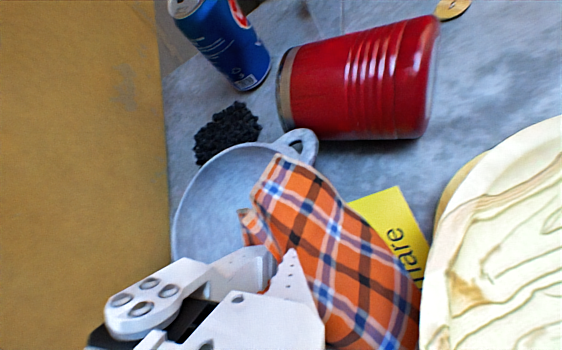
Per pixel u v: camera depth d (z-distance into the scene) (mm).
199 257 272
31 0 338
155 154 400
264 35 392
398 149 252
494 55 241
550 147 141
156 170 388
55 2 366
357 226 222
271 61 369
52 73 318
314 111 225
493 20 250
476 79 241
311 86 220
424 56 181
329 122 226
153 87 464
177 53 587
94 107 345
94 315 256
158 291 96
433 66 224
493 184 140
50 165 274
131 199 334
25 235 237
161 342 82
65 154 290
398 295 191
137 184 350
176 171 395
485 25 252
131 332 84
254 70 340
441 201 197
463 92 242
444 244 133
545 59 224
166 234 358
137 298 93
